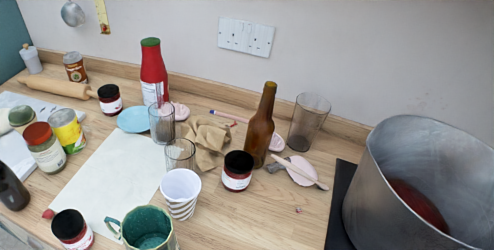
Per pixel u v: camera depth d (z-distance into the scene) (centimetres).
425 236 34.6
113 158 68.7
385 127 49.3
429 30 46.6
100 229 55.9
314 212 57.9
